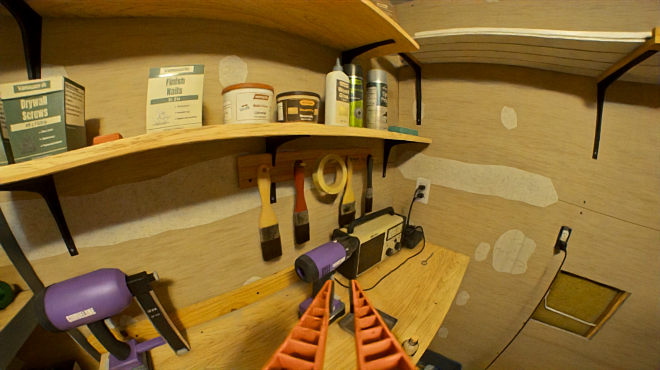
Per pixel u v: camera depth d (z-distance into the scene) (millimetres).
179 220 346
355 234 615
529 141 451
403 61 703
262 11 274
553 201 406
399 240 769
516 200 536
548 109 352
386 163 846
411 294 553
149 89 167
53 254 111
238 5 233
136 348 193
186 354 284
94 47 104
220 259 436
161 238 318
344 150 631
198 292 399
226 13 249
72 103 83
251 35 337
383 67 705
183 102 212
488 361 609
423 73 703
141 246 283
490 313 638
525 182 496
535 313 467
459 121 656
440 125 723
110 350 137
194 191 360
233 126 232
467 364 712
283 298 543
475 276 705
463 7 432
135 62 183
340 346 387
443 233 811
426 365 891
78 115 101
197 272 393
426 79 704
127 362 153
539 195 454
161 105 189
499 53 371
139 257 279
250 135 253
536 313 462
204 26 253
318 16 319
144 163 266
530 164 467
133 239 267
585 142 261
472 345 701
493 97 516
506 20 331
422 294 547
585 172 280
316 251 396
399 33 368
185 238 362
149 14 149
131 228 262
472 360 690
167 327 259
